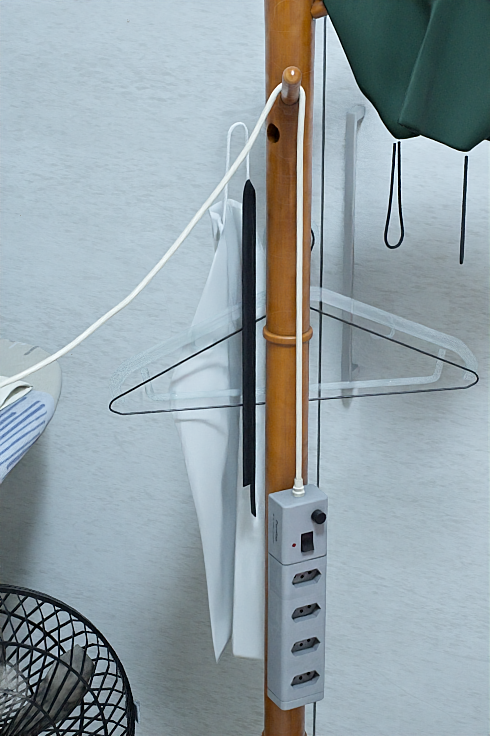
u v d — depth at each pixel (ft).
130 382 7.947
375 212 7.233
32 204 7.816
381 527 7.730
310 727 8.235
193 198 7.515
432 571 7.712
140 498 8.143
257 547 6.955
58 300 7.938
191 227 6.016
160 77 7.379
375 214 7.236
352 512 7.757
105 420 8.067
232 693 8.332
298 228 6.182
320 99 7.152
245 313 6.427
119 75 7.445
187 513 8.077
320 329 7.527
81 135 7.609
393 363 7.437
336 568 7.886
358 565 7.839
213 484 6.821
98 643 7.698
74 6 7.411
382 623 7.896
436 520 7.618
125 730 7.819
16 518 8.445
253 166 7.362
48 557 8.455
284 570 6.571
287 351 6.411
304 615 6.715
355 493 7.719
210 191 7.475
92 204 7.705
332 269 7.392
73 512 8.310
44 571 8.493
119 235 7.709
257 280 6.594
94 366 7.988
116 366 7.945
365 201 7.233
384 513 7.700
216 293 6.579
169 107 7.411
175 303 7.723
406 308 7.329
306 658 6.748
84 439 8.145
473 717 7.891
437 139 5.948
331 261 7.381
